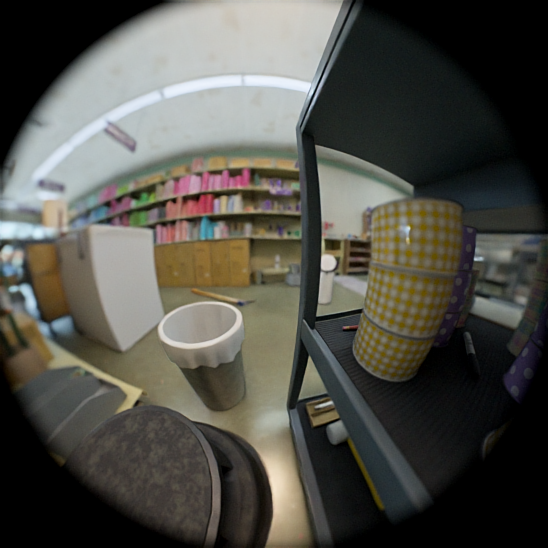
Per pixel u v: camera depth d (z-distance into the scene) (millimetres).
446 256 53
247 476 91
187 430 106
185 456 66
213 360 274
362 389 90
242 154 2506
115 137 596
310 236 192
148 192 2232
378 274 117
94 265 368
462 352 64
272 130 1838
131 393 214
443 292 59
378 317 112
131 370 394
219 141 2036
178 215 2150
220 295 1732
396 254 89
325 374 119
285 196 2689
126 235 587
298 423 234
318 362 141
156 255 1890
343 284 2164
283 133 1920
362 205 3023
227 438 174
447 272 54
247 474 95
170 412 128
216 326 523
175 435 91
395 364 85
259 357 700
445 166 96
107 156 1144
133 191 1917
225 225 2692
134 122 839
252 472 101
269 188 2221
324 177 2798
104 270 433
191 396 384
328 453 135
